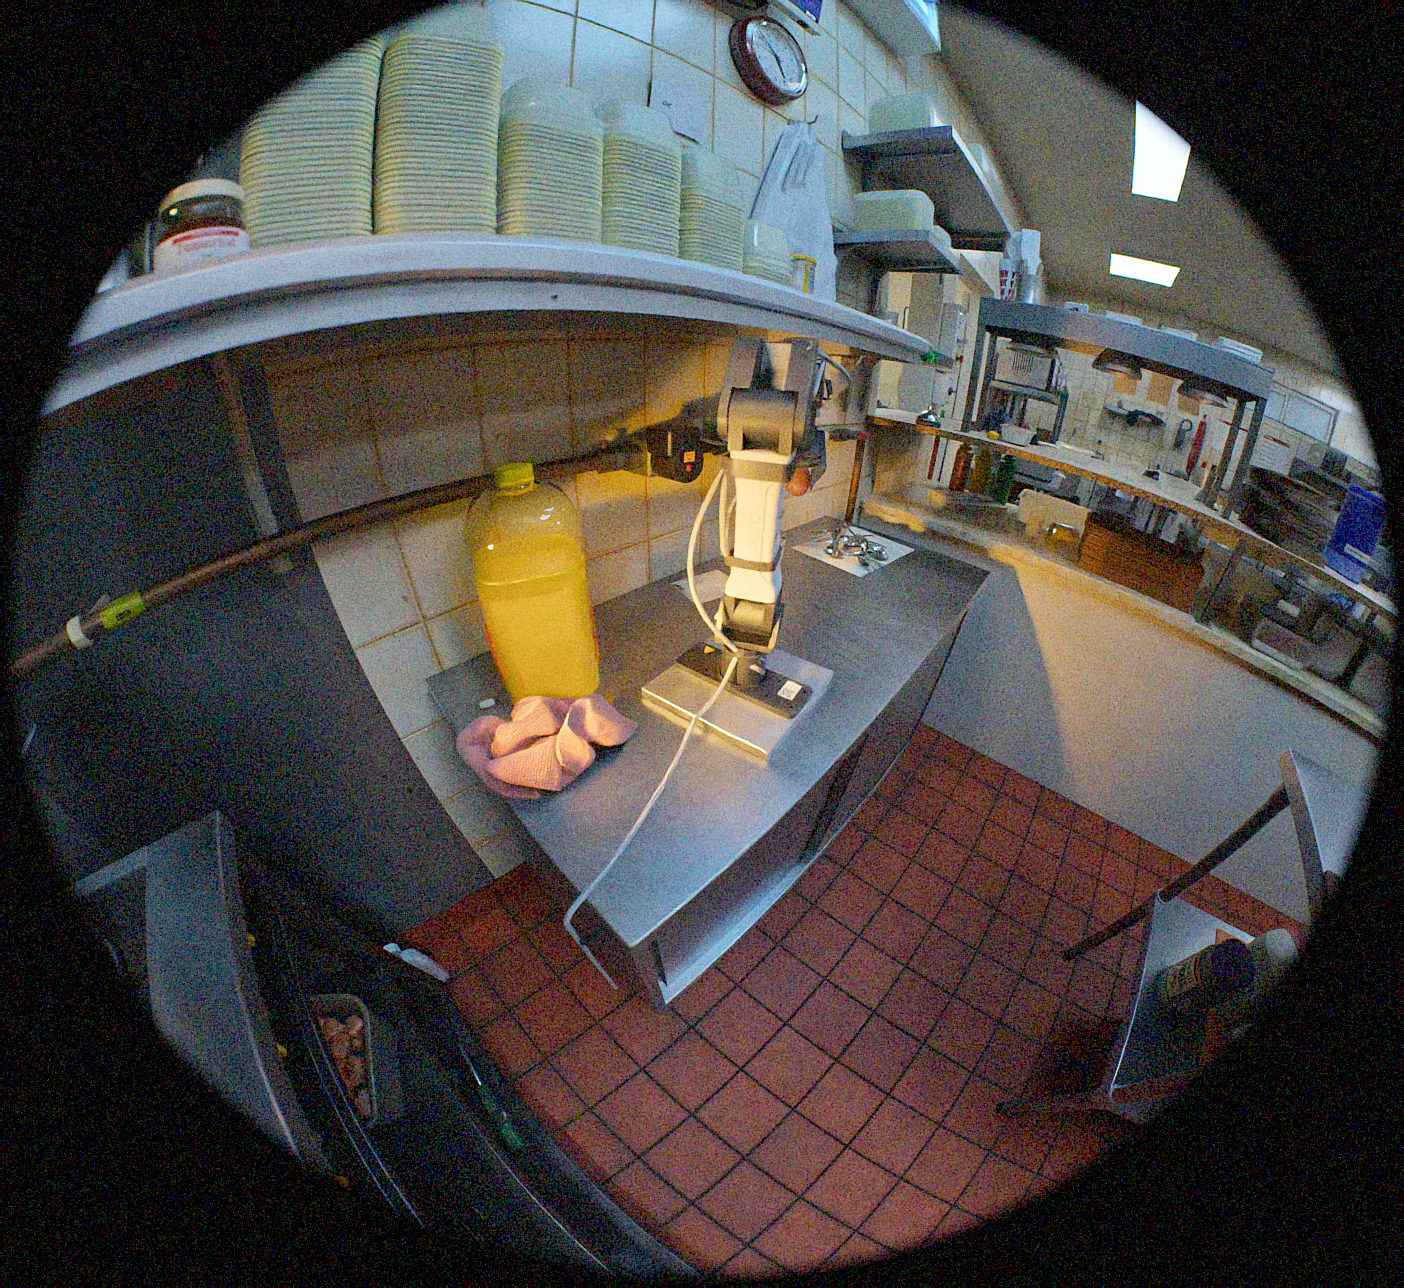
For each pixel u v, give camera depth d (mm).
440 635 653
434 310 238
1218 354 560
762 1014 824
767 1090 655
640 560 909
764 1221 370
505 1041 716
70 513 196
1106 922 878
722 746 558
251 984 197
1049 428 4127
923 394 1692
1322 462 1035
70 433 168
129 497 253
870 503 1513
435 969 783
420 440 510
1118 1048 372
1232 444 711
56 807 203
